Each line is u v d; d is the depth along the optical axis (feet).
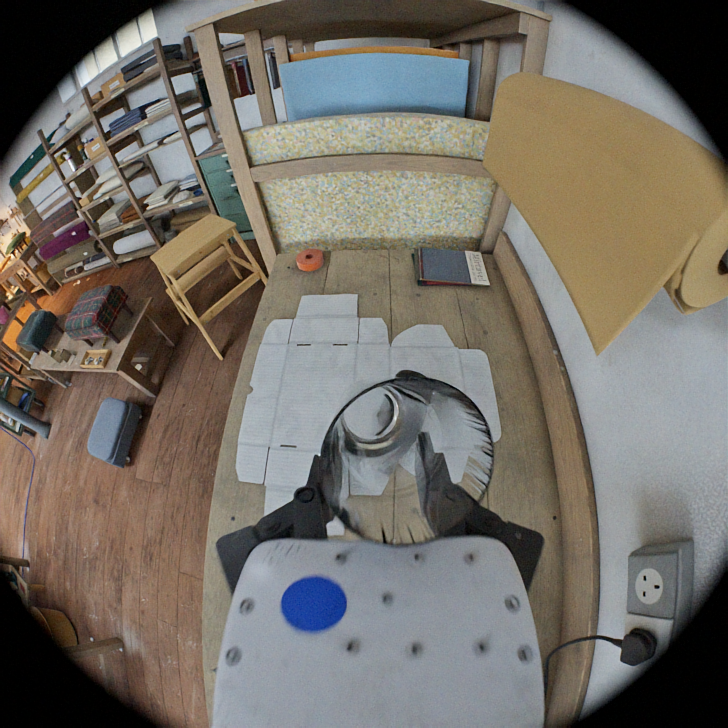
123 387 5.239
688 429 0.595
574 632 0.822
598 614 0.771
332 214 2.529
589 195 0.610
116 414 4.153
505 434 1.654
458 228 2.597
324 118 1.701
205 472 4.277
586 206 0.639
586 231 0.668
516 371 1.882
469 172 1.929
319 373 1.937
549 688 0.703
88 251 6.932
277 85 4.332
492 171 1.310
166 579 3.220
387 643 0.170
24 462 4.039
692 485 0.518
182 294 4.171
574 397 1.437
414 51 2.065
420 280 2.368
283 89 2.319
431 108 2.533
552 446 1.563
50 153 3.269
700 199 0.231
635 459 0.885
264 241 2.645
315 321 2.177
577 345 1.427
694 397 0.580
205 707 1.868
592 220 0.627
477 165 1.860
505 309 2.184
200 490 4.108
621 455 0.988
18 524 3.028
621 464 0.976
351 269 2.492
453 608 0.198
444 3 0.826
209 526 1.422
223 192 6.166
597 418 1.216
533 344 1.879
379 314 2.197
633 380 0.953
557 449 1.500
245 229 7.307
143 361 5.182
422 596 0.215
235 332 5.827
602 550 0.949
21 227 5.929
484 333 2.064
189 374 5.328
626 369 1.004
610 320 0.613
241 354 5.514
